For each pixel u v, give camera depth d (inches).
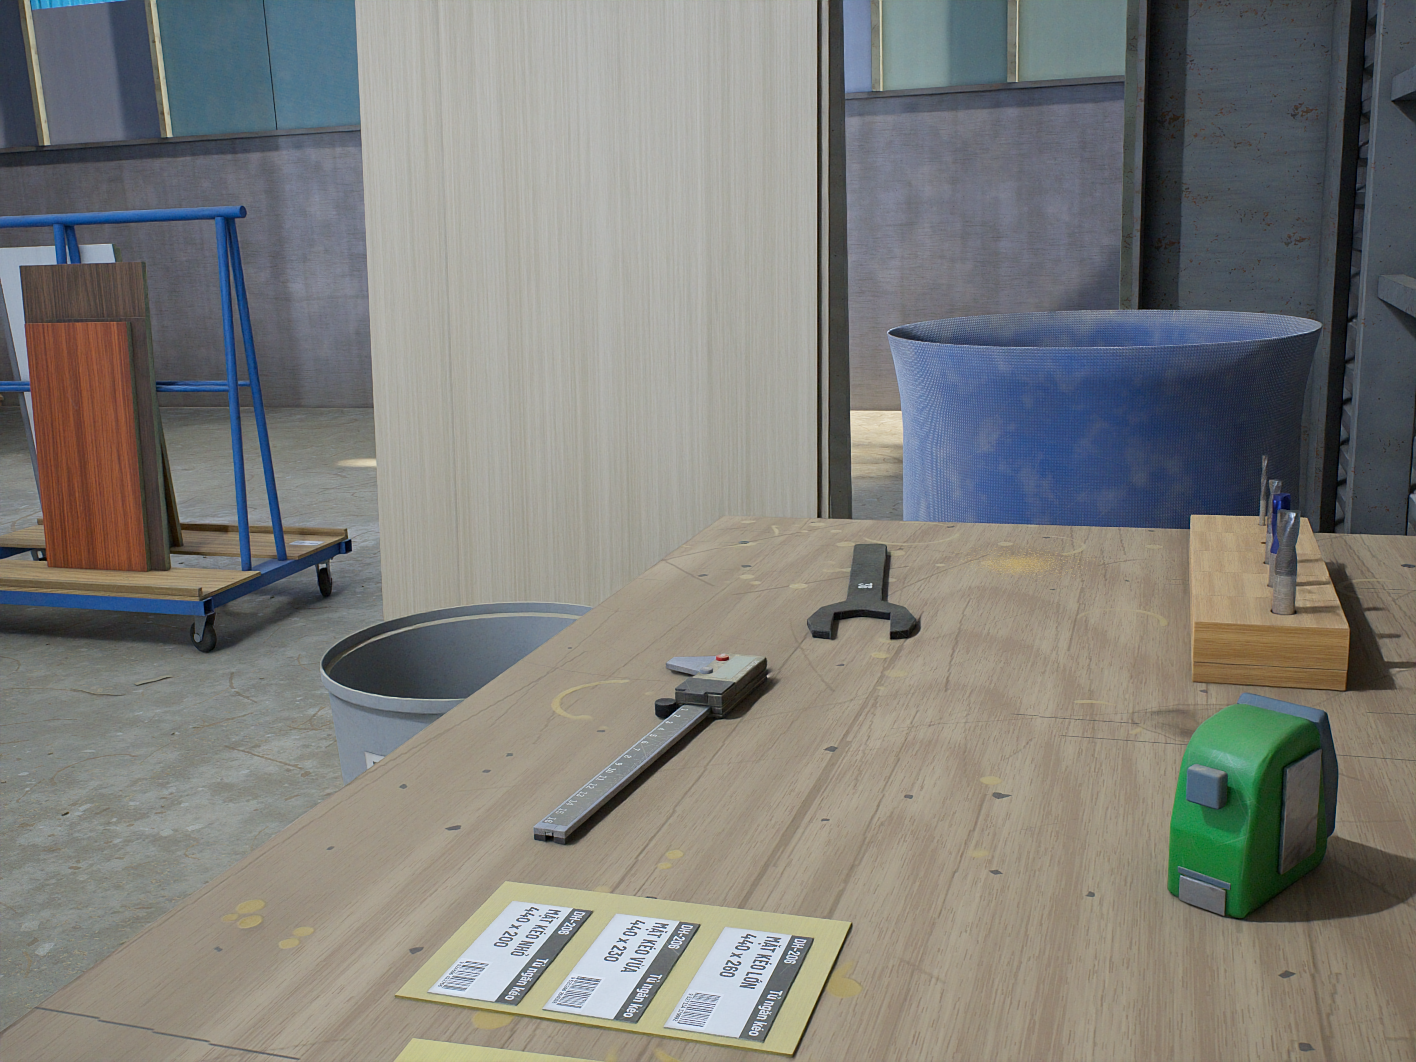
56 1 347.51
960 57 285.82
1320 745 21.88
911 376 60.96
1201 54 93.56
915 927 21.27
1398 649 32.98
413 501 131.46
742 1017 18.97
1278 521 31.00
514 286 124.47
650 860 23.82
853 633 35.91
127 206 353.16
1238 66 93.05
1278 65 92.32
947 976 19.89
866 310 302.34
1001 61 283.61
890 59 290.07
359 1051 18.67
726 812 25.58
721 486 121.15
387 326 129.72
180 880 98.51
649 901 22.30
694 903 22.28
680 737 28.88
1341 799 25.08
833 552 44.33
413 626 82.79
